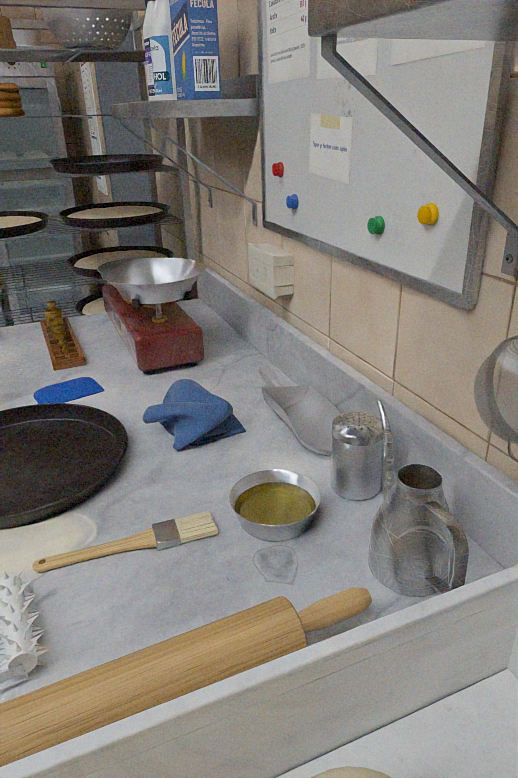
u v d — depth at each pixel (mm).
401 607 606
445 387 749
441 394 759
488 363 615
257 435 933
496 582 469
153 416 910
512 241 593
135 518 750
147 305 1197
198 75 1051
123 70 2667
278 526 680
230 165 1308
